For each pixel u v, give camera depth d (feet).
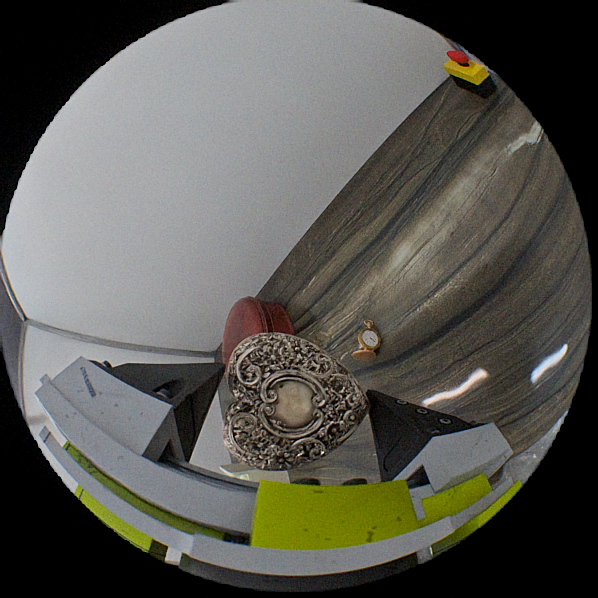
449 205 0.693
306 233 1.488
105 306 1.536
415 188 0.832
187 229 1.225
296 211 1.328
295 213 1.339
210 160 0.914
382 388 0.857
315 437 0.299
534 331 0.364
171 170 0.882
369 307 0.994
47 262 0.862
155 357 2.367
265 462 0.276
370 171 1.066
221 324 2.268
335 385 0.340
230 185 1.070
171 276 1.511
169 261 1.388
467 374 0.566
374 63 0.549
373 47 0.451
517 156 0.357
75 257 1.005
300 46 0.471
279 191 1.180
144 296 1.600
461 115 0.548
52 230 0.722
